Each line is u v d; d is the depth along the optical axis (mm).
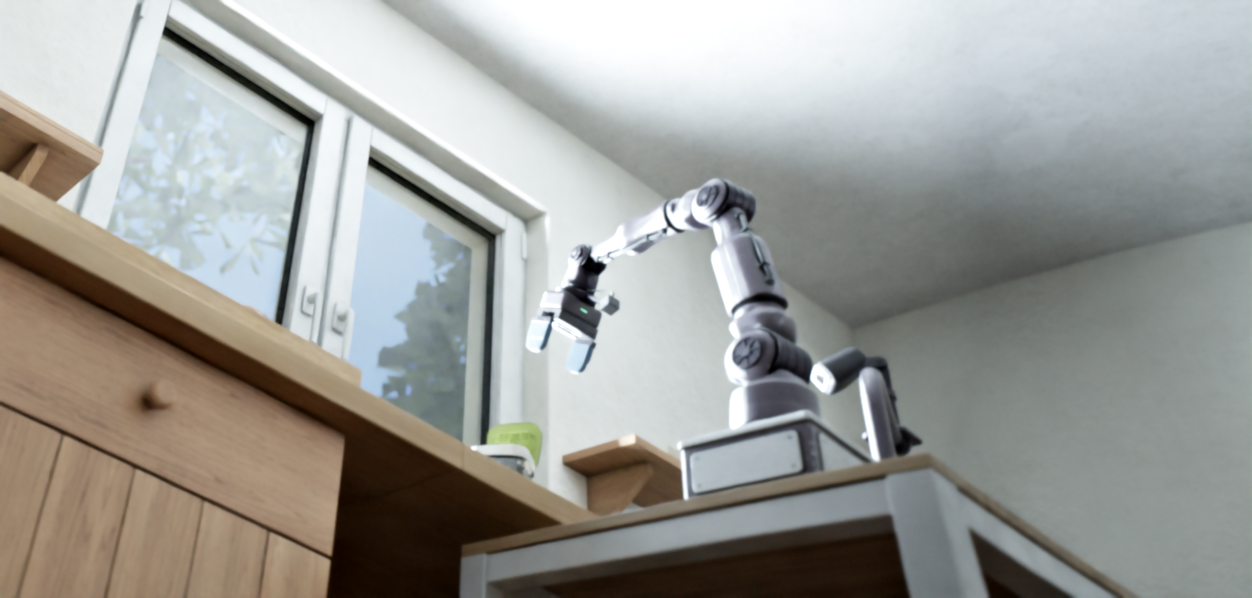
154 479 1236
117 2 2463
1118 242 3198
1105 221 3145
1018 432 3192
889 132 3030
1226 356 2969
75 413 1215
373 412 1393
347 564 1774
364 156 2800
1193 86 2771
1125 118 2866
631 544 1261
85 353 1254
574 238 3060
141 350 1297
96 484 1194
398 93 2893
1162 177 2996
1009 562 1085
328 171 2702
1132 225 3141
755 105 3047
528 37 3017
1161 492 2925
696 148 3218
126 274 1269
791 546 1236
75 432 1206
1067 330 3222
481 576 1405
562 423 2711
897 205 3238
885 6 2723
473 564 1425
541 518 1500
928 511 1037
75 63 2321
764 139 3138
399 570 1749
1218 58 2706
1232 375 2945
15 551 1115
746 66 2949
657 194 3395
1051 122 2909
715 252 1685
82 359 1248
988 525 1075
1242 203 3028
